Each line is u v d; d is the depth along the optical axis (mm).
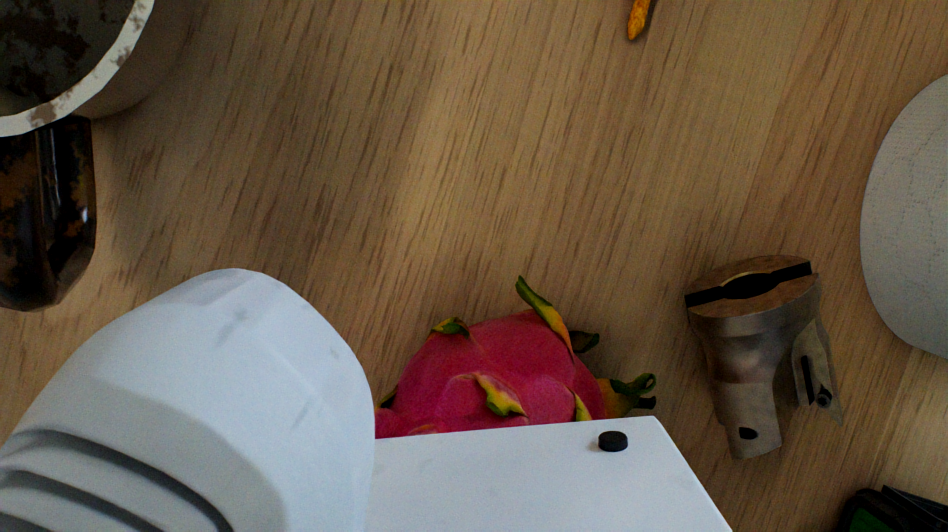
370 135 275
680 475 141
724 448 337
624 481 141
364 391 71
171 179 260
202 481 55
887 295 332
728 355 287
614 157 301
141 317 57
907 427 363
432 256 288
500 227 294
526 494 139
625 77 297
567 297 306
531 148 292
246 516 56
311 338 66
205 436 54
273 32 261
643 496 135
